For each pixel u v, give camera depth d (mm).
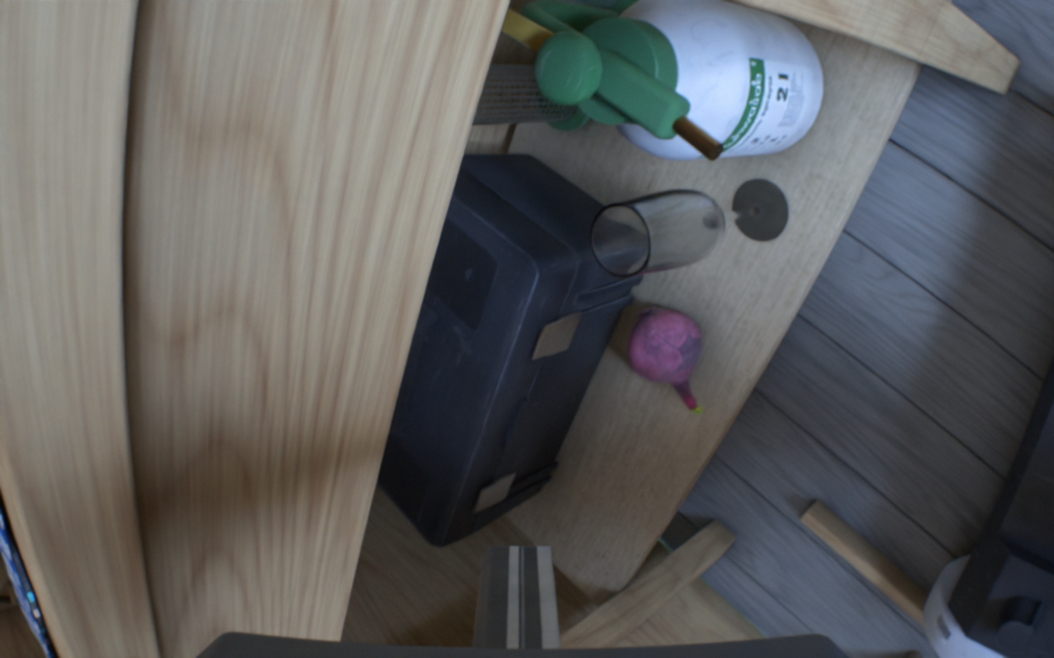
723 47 478
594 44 483
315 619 279
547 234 679
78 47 86
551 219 708
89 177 99
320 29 131
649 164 737
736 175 673
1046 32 601
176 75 116
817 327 889
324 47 135
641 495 847
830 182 609
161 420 162
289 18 125
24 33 79
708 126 502
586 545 931
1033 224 668
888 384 837
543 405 799
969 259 731
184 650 226
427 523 840
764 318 688
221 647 98
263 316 167
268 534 221
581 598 1016
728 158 674
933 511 820
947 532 810
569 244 675
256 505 208
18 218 94
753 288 689
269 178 145
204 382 166
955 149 713
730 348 722
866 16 297
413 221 183
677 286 750
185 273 144
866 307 836
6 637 683
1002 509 590
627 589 914
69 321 111
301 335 180
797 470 952
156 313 144
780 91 526
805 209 632
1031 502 562
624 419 840
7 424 112
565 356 765
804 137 615
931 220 753
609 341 829
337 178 158
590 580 941
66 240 102
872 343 840
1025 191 666
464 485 789
